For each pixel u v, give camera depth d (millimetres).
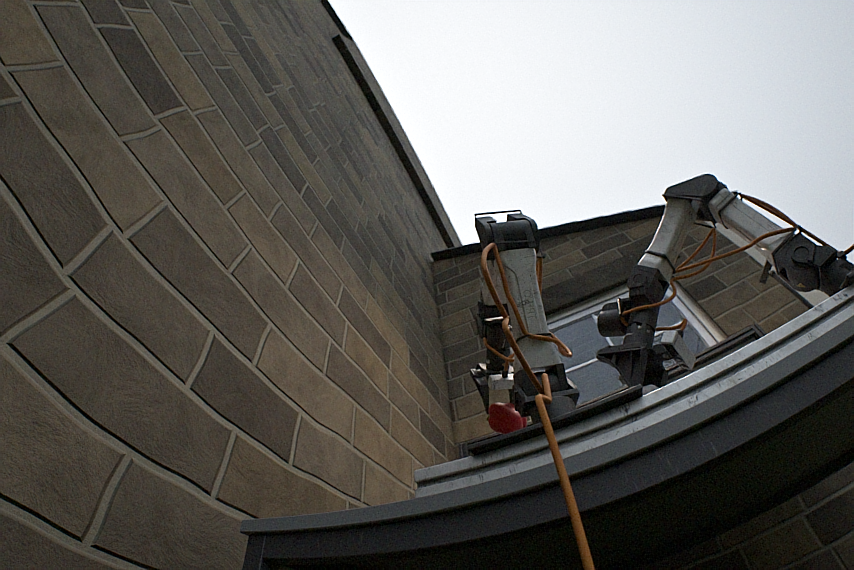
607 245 2348
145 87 618
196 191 717
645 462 270
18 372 270
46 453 268
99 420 355
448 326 2509
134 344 457
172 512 393
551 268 2456
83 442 320
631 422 309
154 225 571
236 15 1208
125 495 341
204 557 397
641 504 399
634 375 518
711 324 1546
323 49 2669
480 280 2736
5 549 180
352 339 1202
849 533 589
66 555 232
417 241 3066
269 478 606
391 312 1694
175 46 755
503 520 295
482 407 1877
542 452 340
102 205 464
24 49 326
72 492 277
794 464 490
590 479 286
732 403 251
